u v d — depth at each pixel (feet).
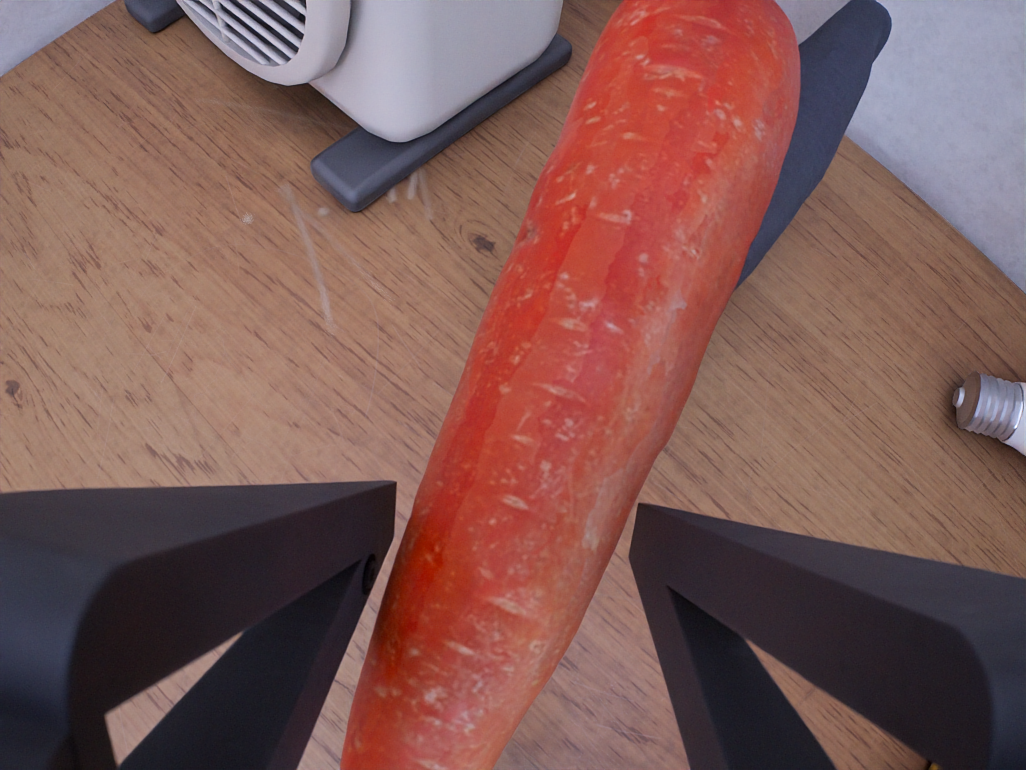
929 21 0.943
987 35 0.885
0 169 0.972
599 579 0.317
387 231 0.987
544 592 0.289
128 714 0.723
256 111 1.048
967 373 1.001
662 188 0.318
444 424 0.335
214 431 0.858
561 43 1.098
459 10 0.791
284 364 0.900
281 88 1.069
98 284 0.915
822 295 1.021
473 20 0.827
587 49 1.161
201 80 1.064
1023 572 0.890
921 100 1.052
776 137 0.354
